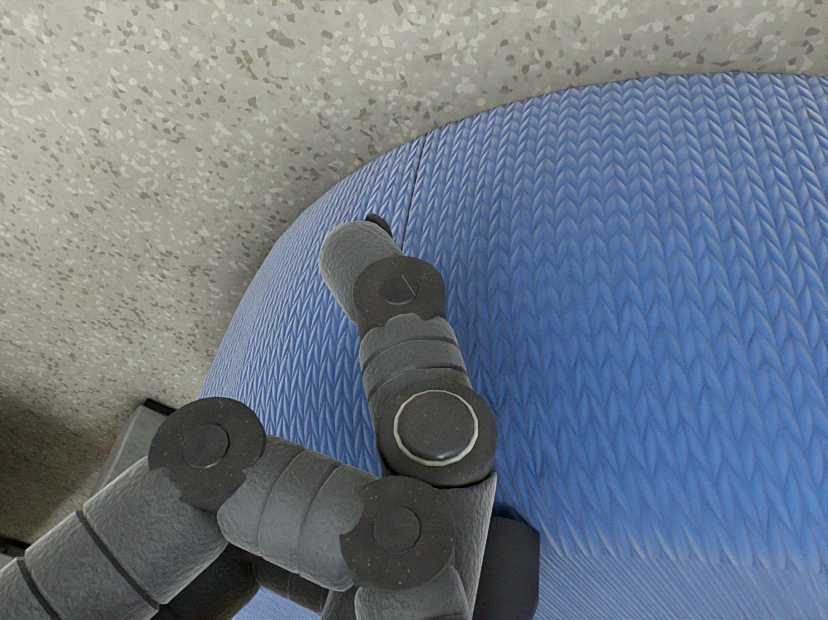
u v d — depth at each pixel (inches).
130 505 5.04
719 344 7.74
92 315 18.74
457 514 5.48
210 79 12.36
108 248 16.45
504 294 8.82
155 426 21.31
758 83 10.43
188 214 15.12
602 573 8.46
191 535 5.09
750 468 7.37
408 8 10.79
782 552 7.50
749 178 9.05
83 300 18.26
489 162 10.59
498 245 9.29
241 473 5.18
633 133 9.89
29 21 12.05
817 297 7.88
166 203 14.97
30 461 27.32
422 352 6.42
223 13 11.35
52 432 24.91
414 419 5.81
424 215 10.76
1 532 35.12
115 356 20.18
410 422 5.80
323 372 9.95
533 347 8.33
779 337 7.72
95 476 27.44
